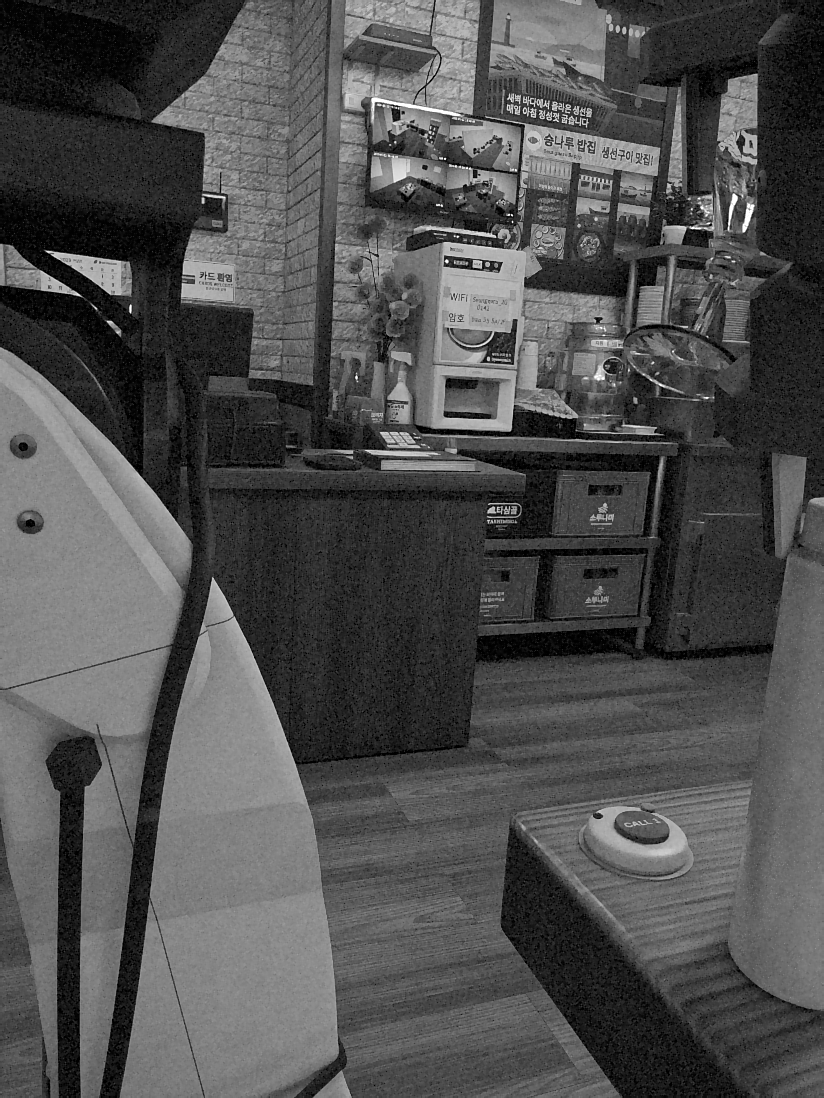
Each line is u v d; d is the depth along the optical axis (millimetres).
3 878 1617
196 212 261
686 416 2969
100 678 258
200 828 294
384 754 2236
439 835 1864
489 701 2642
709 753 2369
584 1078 1241
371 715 2181
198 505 276
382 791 2040
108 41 273
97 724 261
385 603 2128
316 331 3094
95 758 258
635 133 3353
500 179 3006
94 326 290
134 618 258
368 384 3204
